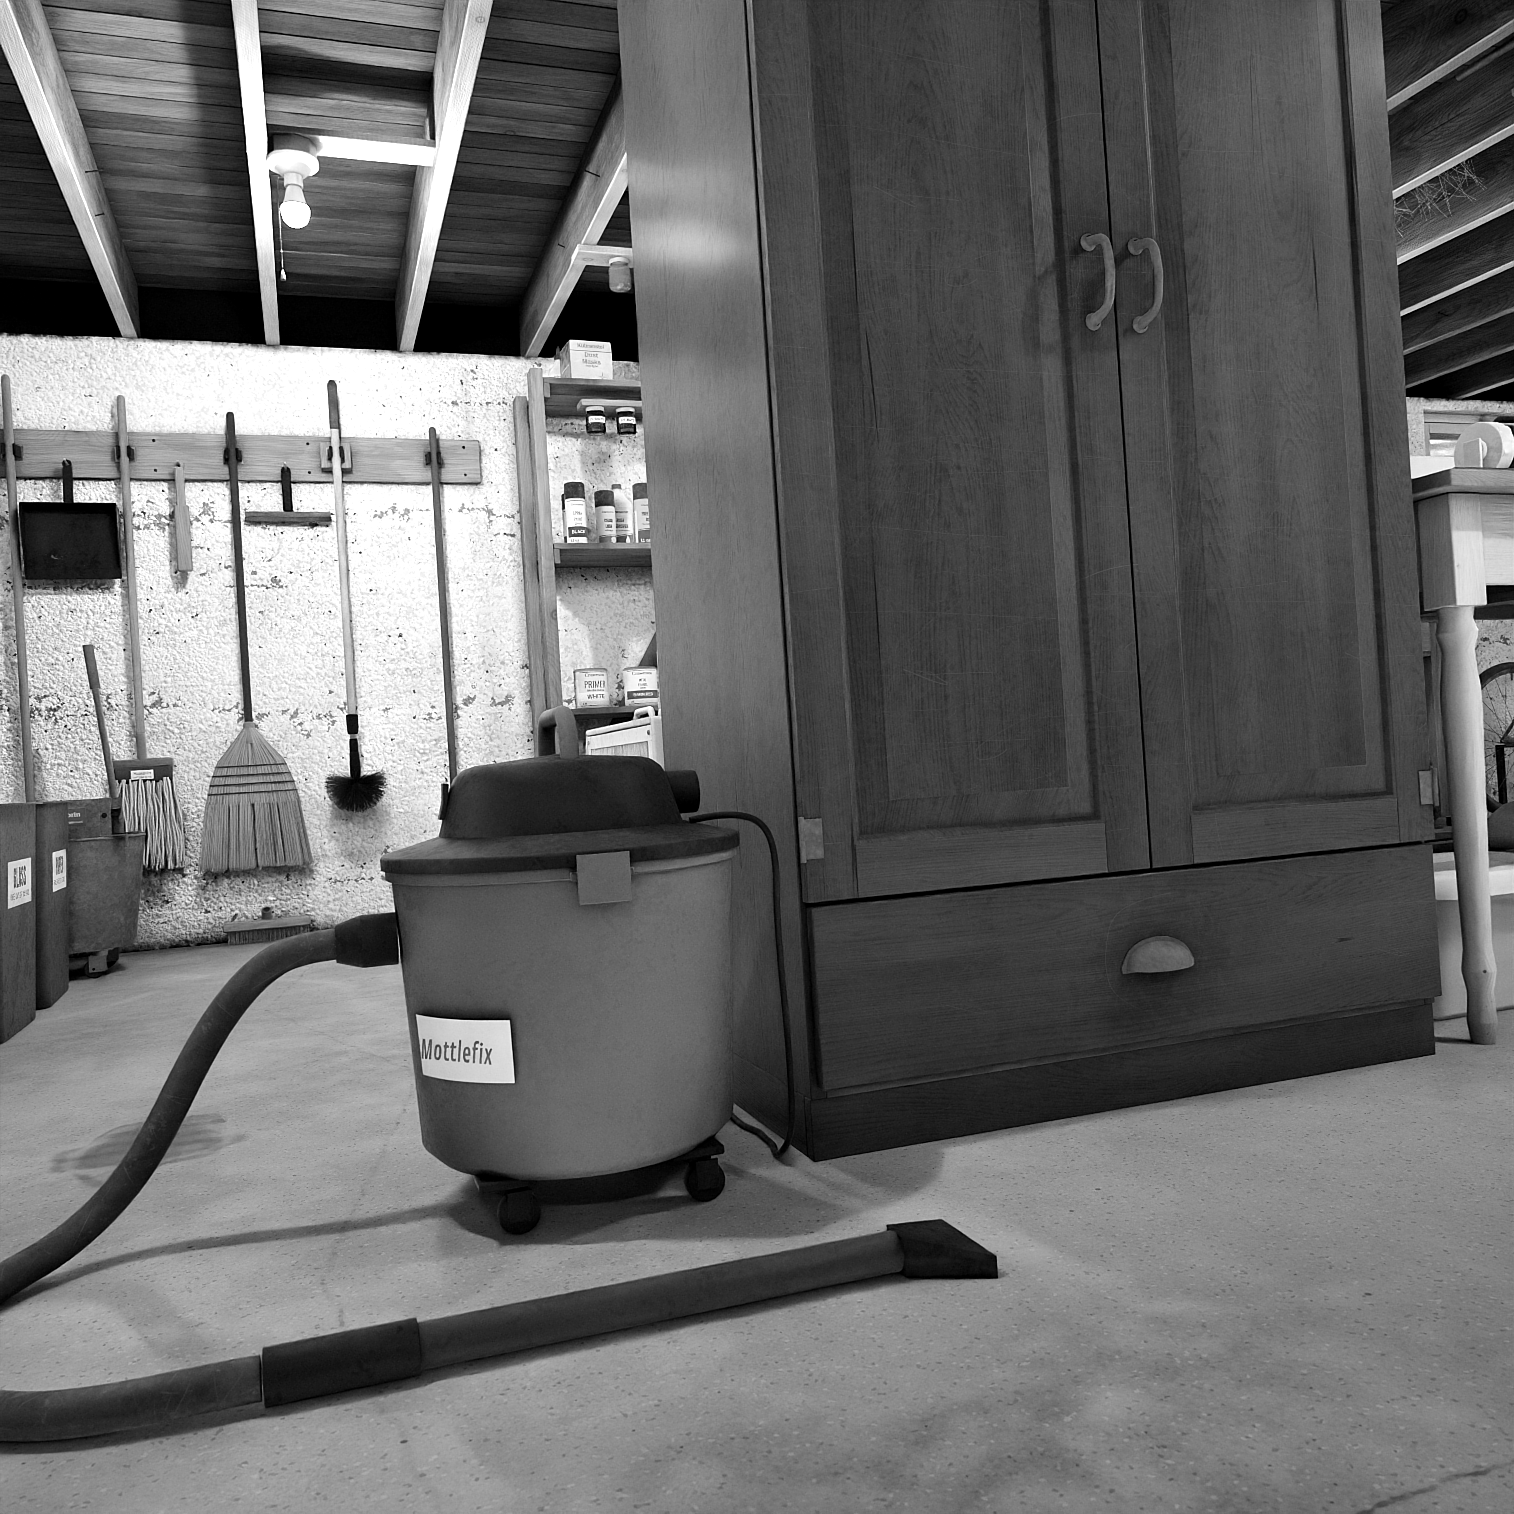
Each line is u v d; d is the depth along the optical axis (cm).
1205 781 158.9
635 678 405.4
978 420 149.3
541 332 406.0
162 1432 90.9
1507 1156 130.6
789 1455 82.7
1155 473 157.0
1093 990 152.2
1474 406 565.3
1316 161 166.6
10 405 372.2
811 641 141.5
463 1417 90.3
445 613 410.8
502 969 121.2
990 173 150.6
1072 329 153.8
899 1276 110.0
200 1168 155.1
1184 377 159.2
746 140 144.3
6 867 249.6
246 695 390.6
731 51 147.3
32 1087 206.1
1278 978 161.1
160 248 373.0
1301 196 165.7
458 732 417.7
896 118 146.8
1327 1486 75.7
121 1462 87.1
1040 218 153.1
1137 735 155.2
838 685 142.5
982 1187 131.1
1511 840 226.1
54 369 381.7
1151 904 155.2
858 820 143.7
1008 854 149.0
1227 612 160.1
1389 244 170.1
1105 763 153.6
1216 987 158.0
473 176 340.8
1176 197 159.4
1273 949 161.0
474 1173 125.5
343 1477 83.4
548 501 392.3
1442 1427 81.2
